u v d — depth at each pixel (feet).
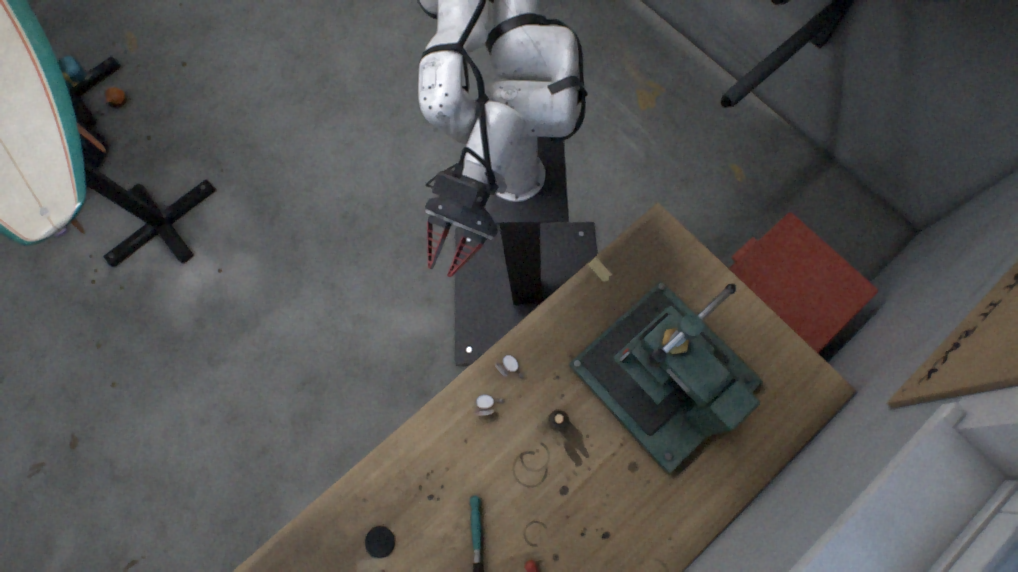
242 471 6.826
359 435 6.894
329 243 7.637
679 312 4.074
